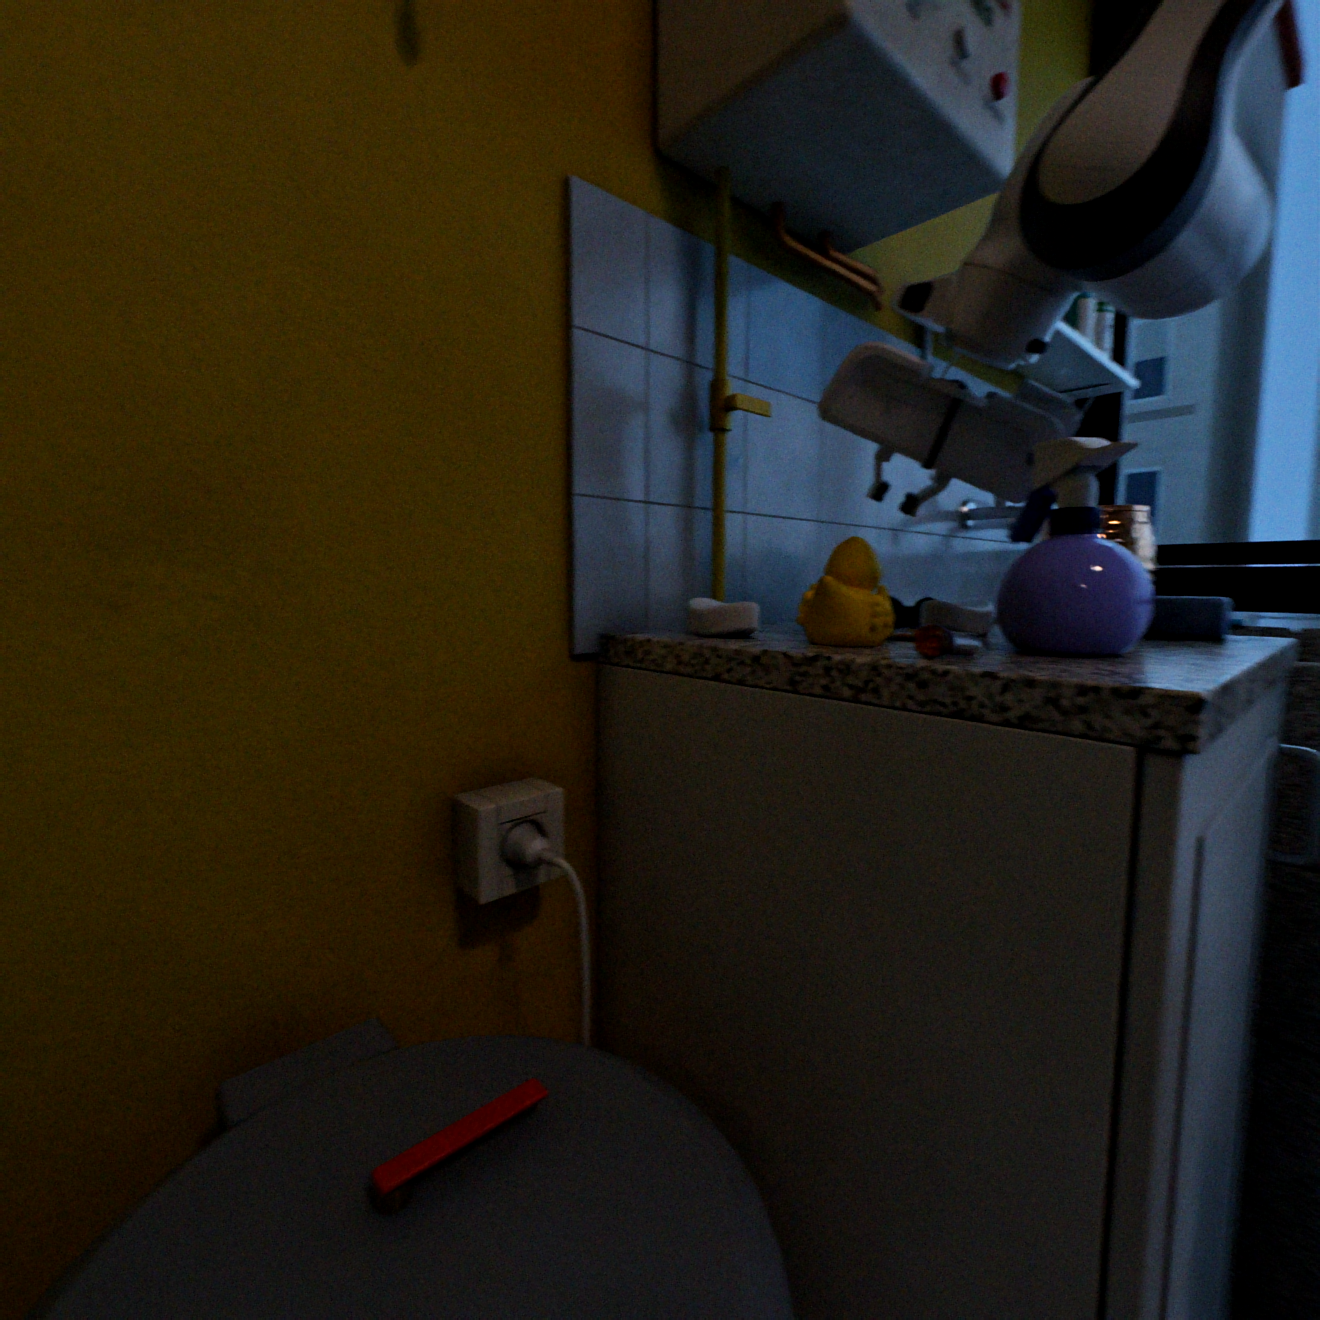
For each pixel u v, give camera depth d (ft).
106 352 1.281
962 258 3.631
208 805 1.445
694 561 2.363
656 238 2.144
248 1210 1.063
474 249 1.763
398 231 1.629
